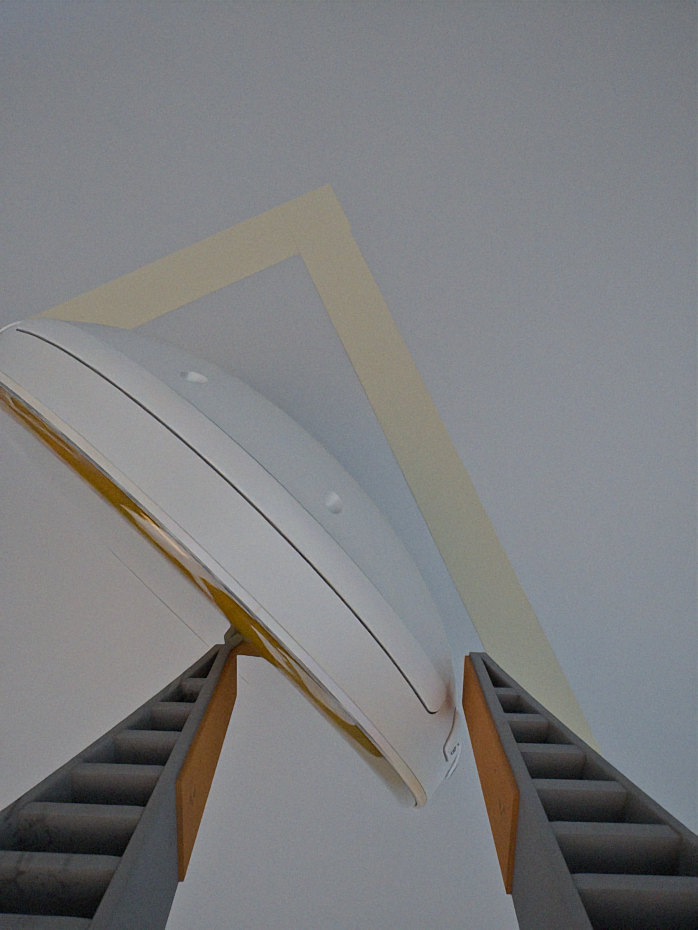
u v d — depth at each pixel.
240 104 0.329
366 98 0.327
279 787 0.281
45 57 0.336
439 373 0.306
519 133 0.322
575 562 0.292
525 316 0.309
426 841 0.276
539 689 0.284
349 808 0.279
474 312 0.310
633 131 0.321
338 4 0.336
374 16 0.334
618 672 0.284
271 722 0.285
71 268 0.318
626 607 0.288
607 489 0.296
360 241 0.316
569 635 0.287
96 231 0.321
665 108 0.322
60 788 0.114
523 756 0.126
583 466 0.298
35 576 0.297
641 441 0.299
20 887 0.095
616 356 0.305
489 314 0.309
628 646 0.286
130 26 0.337
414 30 0.332
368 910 0.273
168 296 0.315
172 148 0.326
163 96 0.331
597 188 0.317
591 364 0.304
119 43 0.336
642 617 0.287
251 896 0.275
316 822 0.279
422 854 0.276
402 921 0.272
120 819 0.105
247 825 0.279
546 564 0.292
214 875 0.277
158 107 0.330
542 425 0.301
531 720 0.137
